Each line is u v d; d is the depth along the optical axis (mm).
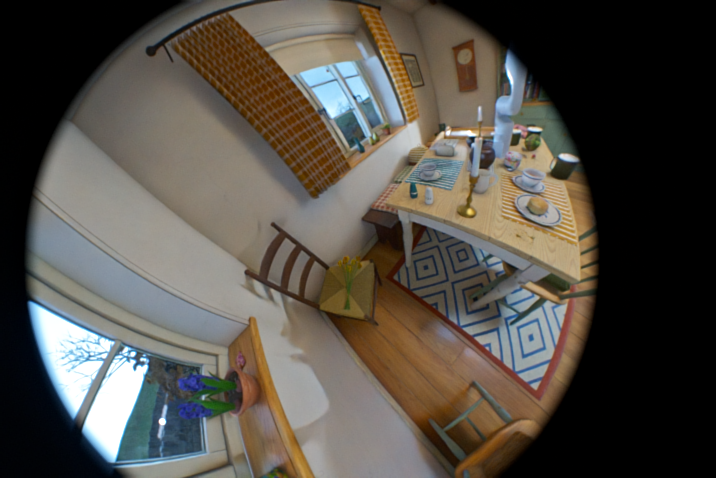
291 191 742
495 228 183
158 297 212
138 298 173
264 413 181
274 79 270
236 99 266
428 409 320
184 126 272
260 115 360
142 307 185
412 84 504
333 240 1086
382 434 216
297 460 81
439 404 300
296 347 512
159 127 200
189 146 343
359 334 974
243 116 352
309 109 437
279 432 137
